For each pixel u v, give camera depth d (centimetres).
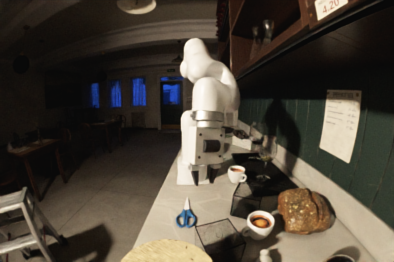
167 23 273.5
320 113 45.2
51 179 187.4
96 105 593.9
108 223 129.5
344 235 24.4
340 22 11.4
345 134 33.1
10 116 227.0
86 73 542.7
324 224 26.6
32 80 295.6
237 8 76.6
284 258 23.9
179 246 20.6
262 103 106.0
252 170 68.0
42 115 360.4
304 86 54.1
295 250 25.3
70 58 300.4
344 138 33.5
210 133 35.2
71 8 146.3
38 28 151.7
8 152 102.8
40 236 46.7
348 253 18.9
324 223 26.6
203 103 33.0
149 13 230.5
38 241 42.4
